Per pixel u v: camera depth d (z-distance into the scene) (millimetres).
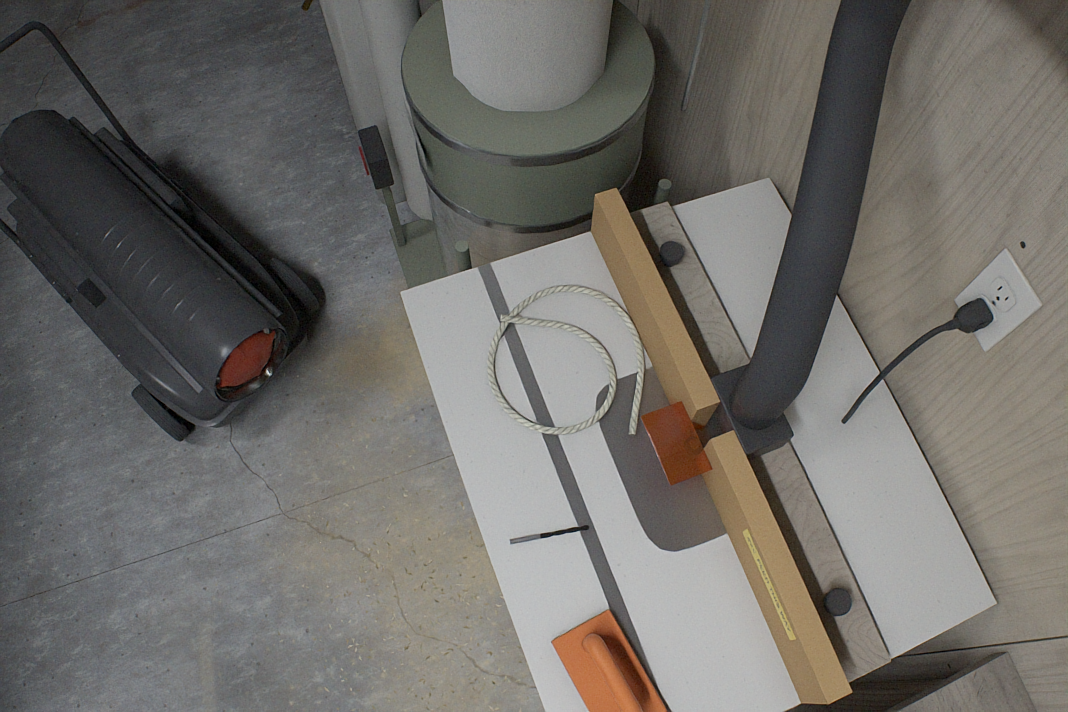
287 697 1640
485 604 1736
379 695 1649
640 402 983
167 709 1616
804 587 806
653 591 889
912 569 901
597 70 1071
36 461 1838
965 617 877
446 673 1672
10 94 2331
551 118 1061
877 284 980
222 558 1760
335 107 2301
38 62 2389
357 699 1644
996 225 735
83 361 1952
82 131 1781
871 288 997
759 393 793
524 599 883
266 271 1873
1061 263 666
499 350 1008
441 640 1701
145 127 2271
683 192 1519
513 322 1012
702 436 966
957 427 902
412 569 1765
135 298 1527
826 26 893
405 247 2001
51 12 2487
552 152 1038
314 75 2354
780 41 1003
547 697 840
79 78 1804
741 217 1097
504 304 1034
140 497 1811
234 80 2347
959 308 785
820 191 685
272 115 2288
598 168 1115
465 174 1114
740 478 853
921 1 725
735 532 886
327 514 1811
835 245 684
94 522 1782
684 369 904
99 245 1553
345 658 1679
